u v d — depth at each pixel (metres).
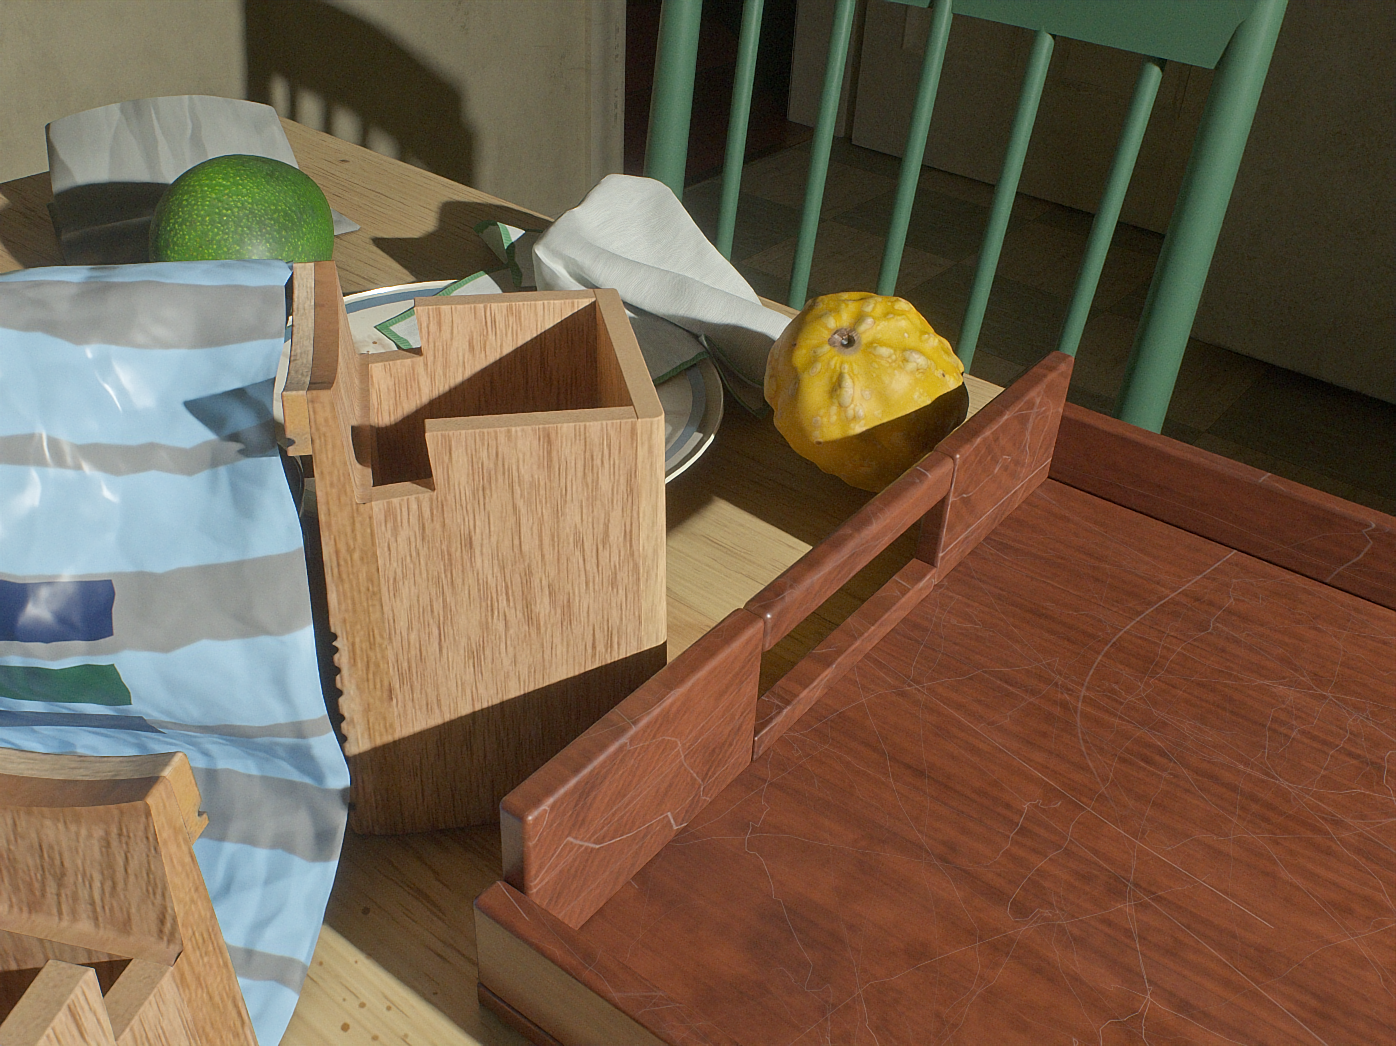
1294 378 2.188
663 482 0.300
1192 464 0.441
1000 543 0.443
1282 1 0.710
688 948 0.303
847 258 2.519
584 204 0.575
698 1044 0.251
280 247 0.524
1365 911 0.321
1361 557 0.420
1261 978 0.303
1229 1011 0.296
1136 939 0.311
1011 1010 0.293
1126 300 2.416
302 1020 0.291
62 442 0.273
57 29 1.569
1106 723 0.372
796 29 3.074
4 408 0.266
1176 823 0.342
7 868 0.190
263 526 0.283
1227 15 0.722
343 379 0.300
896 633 0.401
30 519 0.267
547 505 0.295
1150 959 0.306
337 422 0.275
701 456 0.494
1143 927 0.314
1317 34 1.891
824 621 0.415
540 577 0.305
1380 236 1.949
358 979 0.301
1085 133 2.686
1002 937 0.310
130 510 0.278
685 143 0.947
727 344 0.528
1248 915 0.318
